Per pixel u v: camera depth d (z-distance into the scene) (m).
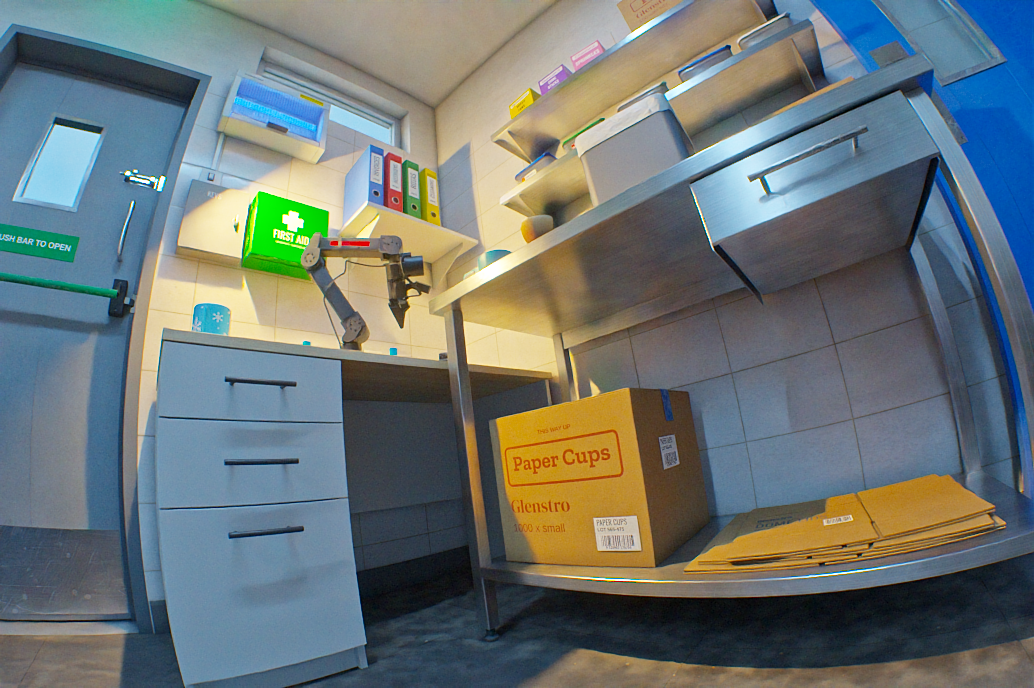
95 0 0.933
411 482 1.539
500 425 1.026
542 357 1.596
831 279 0.923
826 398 0.907
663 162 0.810
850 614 0.580
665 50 1.212
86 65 0.997
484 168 1.981
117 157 1.138
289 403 0.829
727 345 1.117
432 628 0.997
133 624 0.811
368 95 2.063
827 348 0.918
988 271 0.351
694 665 0.608
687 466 0.938
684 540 0.832
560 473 0.888
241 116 1.332
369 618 1.090
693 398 1.172
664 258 0.954
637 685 0.588
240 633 0.601
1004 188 0.501
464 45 1.987
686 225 0.807
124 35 1.054
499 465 1.013
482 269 1.012
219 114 1.367
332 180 1.722
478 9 1.774
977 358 0.632
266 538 0.707
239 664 0.574
